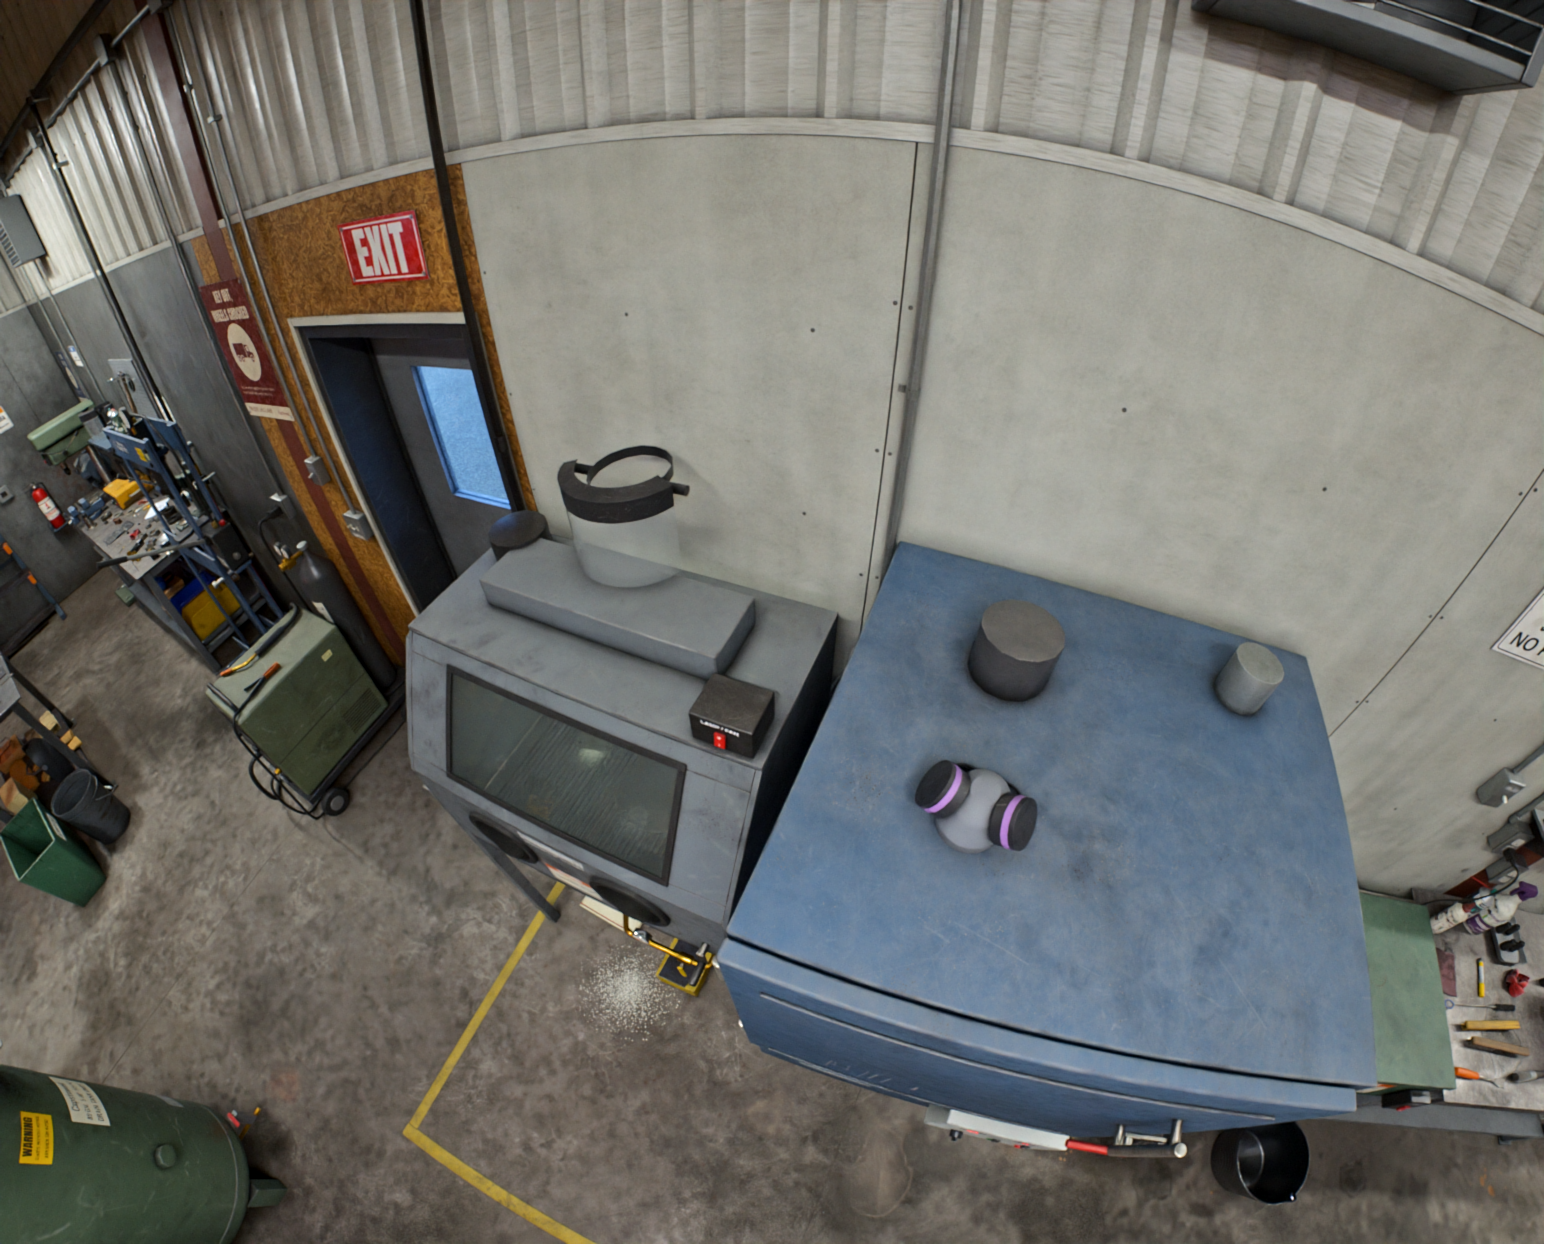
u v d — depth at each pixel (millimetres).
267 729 1993
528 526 1377
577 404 1340
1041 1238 1328
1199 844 745
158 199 1287
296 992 1781
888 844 767
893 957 657
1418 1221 1056
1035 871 733
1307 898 663
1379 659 966
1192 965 619
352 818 2406
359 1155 1389
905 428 1073
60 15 847
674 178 911
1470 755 977
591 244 1048
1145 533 1042
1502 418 596
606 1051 1824
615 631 1172
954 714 924
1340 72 455
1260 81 515
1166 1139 816
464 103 907
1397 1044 954
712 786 1073
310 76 900
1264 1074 504
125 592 3426
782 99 780
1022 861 745
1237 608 1053
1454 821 1108
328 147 1038
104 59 897
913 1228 1394
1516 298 493
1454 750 992
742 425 1226
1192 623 1083
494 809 1268
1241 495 912
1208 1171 1402
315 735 2247
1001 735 895
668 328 1128
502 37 786
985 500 1136
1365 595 905
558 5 733
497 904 2202
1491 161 416
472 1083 1670
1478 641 826
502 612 1288
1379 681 995
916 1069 819
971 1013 604
